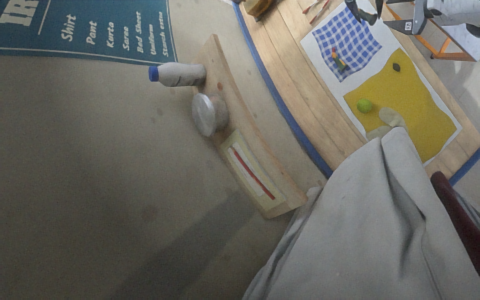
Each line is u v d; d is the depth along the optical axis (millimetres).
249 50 815
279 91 786
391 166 352
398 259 109
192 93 333
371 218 219
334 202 357
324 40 837
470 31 469
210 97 303
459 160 700
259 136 334
